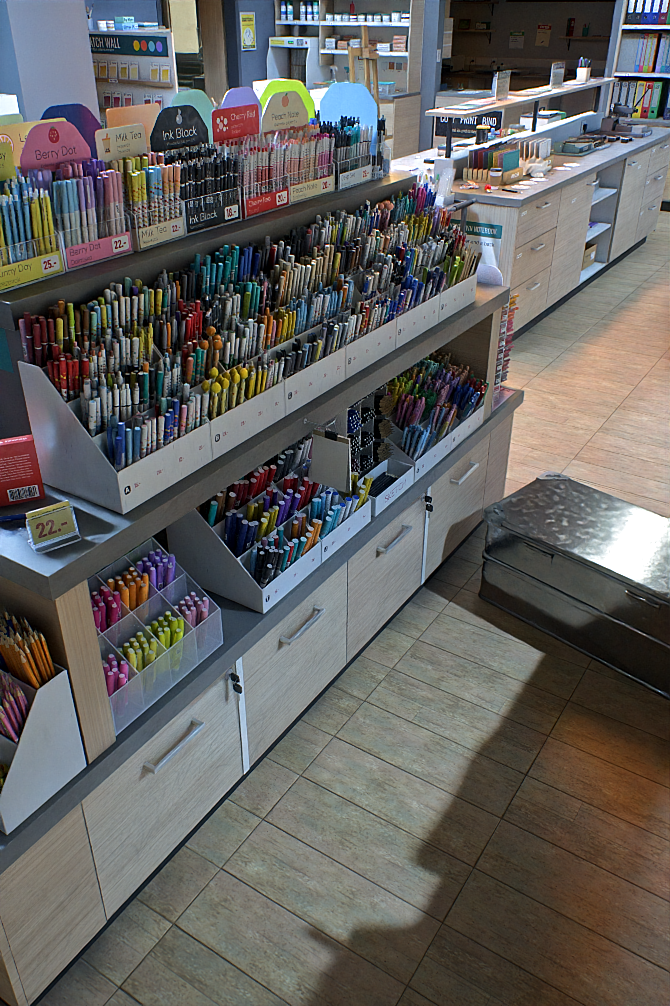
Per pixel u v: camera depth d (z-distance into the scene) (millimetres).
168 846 1926
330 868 2034
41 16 3858
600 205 6120
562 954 1854
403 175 2474
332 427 2297
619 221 6192
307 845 2091
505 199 4484
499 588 2870
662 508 3475
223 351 1719
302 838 2106
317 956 1849
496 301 2624
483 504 3149
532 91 5640
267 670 2088
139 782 1755
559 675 2614
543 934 1893
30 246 1510
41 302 1484
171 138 1831
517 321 4965
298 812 2173
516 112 9482
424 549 2754
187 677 1789
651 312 5654
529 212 4635
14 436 1654
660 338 5222
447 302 2404
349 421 2276
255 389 1748
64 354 1458
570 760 2323
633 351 5028
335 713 2474
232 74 9696
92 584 1786
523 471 3748
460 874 2021
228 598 2022
